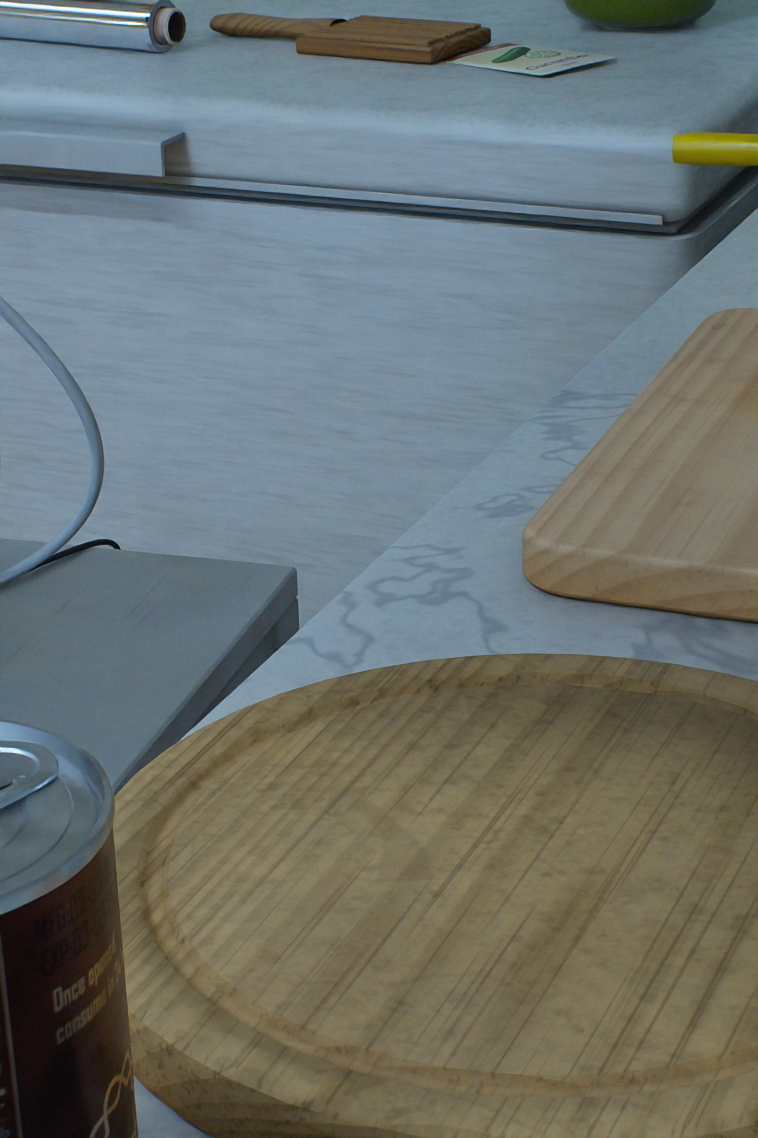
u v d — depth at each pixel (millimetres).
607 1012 508
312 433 1630
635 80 1585
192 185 1588
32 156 1592
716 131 1490
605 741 626
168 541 1716
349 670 717
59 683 1008
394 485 1619
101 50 1739
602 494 793
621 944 533
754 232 1177
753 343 943
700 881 557
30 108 1619
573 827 583
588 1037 499
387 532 1636
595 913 545
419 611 756
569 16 1821
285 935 540
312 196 1570
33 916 383
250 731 636
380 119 1517
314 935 540
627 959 527
